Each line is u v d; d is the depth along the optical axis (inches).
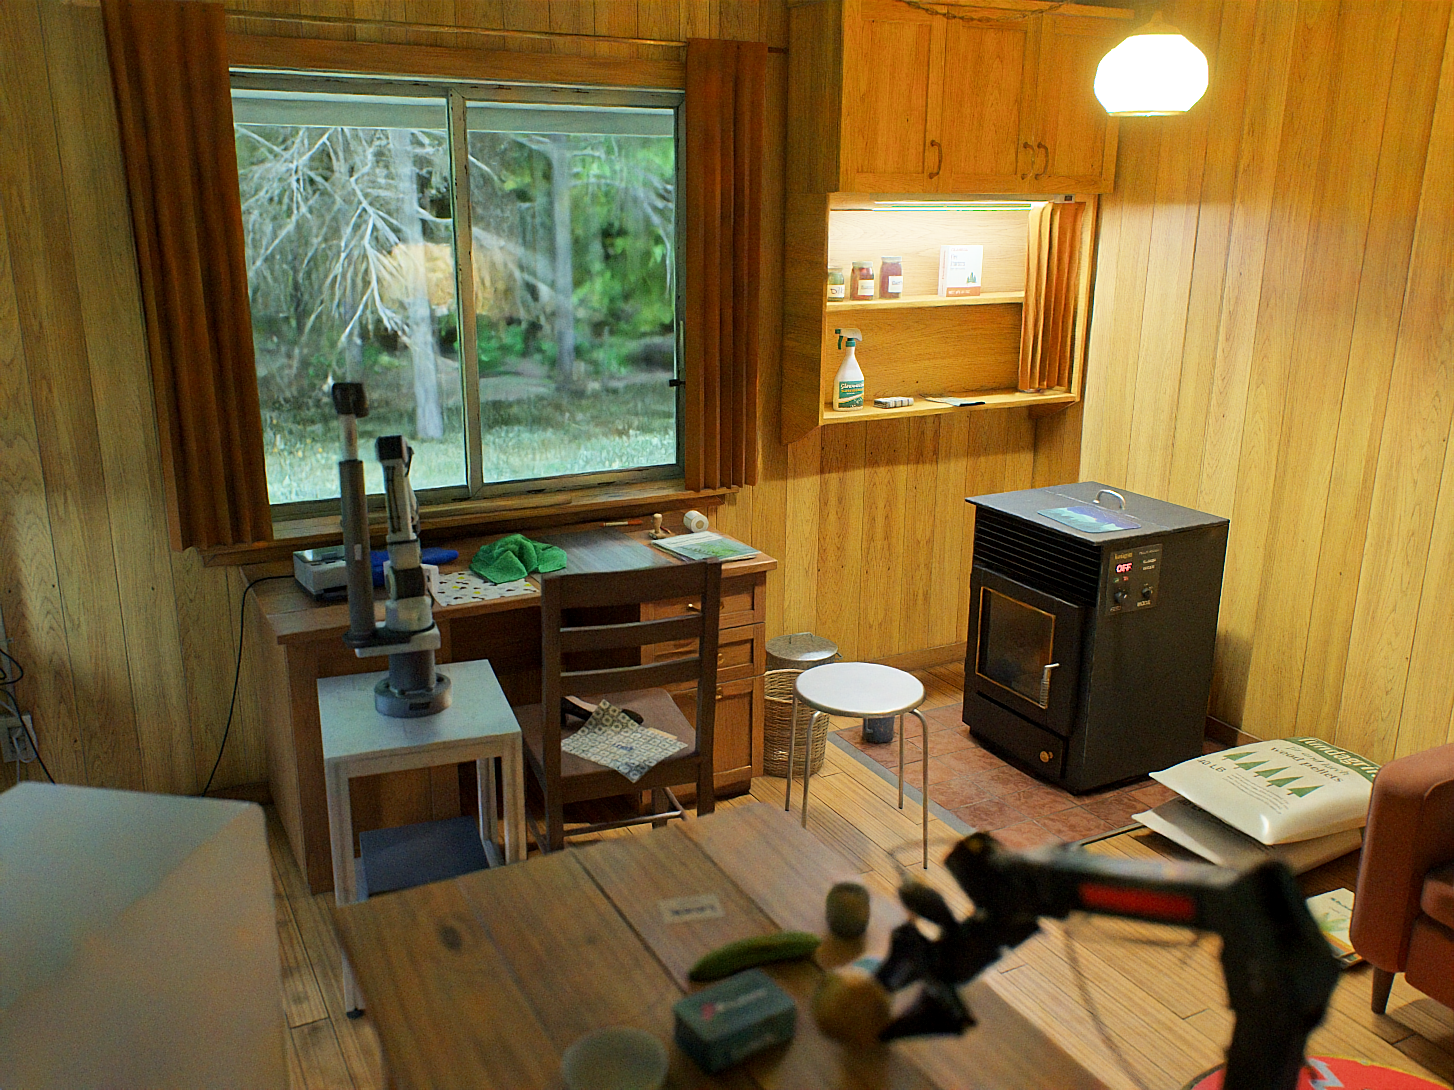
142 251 122.03
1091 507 150.21
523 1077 58.16
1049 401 173.53
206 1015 69.33
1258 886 41.68
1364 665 142.84
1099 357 173.01
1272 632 153.30
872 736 160.33
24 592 127.59
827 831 139.26
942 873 130.93
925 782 129.21
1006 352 179.27
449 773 127.63
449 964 66.50
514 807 107.67
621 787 115.13
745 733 144.42
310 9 126.72
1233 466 155.38
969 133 153.37
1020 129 156.41
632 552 141.18
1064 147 160.72
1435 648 135.15
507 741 105.55
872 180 148.20
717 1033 58.19
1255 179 147.73
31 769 132.07
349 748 102.21
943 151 151.87
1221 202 152.29
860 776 152.23
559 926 69.93
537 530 150.36
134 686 134.82
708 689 114.38
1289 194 144.02
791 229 156.59
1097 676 142.06
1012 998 110.85
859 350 167.36
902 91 147.50
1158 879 43.27
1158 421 165.10
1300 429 146.38
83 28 118.20
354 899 104.66
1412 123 130.48
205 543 130.87
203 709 138.83
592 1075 57.70
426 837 117.68
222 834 69.76
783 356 162.08
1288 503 149.04
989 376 178.89
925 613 184.83
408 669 108.19
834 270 157.42
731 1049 58.55
